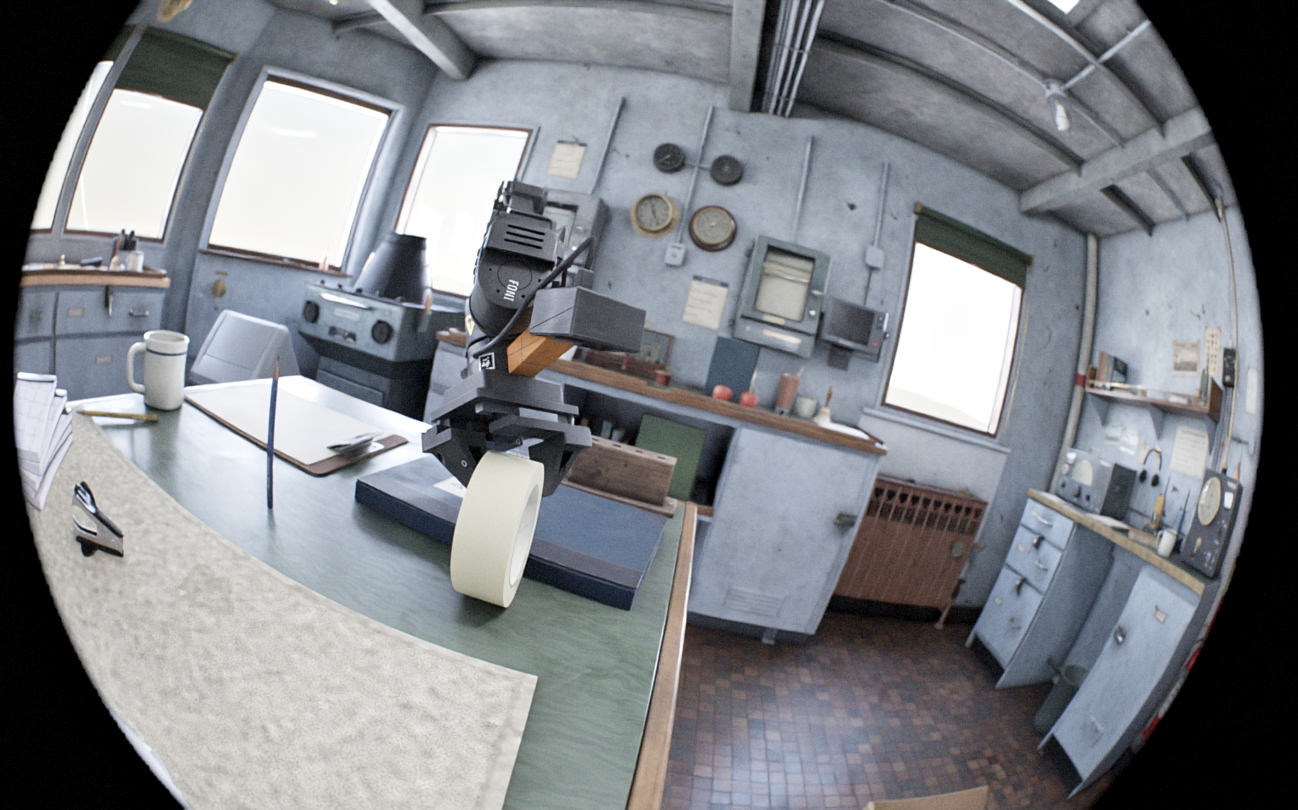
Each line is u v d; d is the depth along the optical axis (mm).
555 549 444
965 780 896
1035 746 941
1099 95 872
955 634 2068
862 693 1546
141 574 169
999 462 2156
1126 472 1350
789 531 1843
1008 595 1733
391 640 267
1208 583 381
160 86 965
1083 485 1570
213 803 55
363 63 2046
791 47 1556
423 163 2505
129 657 96
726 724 1327
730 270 2295
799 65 1692
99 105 545
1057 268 2044
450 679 252
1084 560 1395
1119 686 650
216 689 138
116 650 89
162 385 412
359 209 2326
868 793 949
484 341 415
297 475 449
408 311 1880
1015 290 2146
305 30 1665
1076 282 2025
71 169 538
